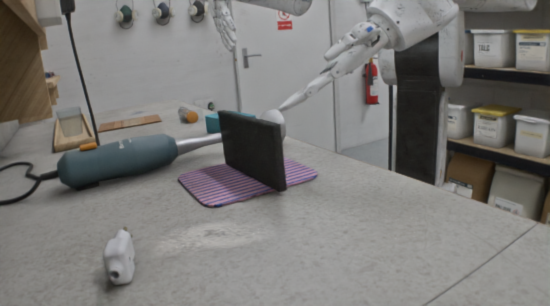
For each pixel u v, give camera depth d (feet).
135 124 3.281
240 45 8.973
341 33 10.944
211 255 1.144
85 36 7.461
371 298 0.892
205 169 1.917
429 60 2.747
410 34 1.613
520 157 4.952
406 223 1.237
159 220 1.406
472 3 1.886
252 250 1.158
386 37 1.616
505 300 0.816
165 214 1.455
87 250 1.207
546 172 4.635
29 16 1.601
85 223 1.414
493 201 5.700
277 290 0.957
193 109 3.875
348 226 1.256
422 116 2.948
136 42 8.067
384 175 1.676
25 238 1.307
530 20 5.486
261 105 9.644
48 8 1.980
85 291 0.983
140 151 1.849
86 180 1.750
